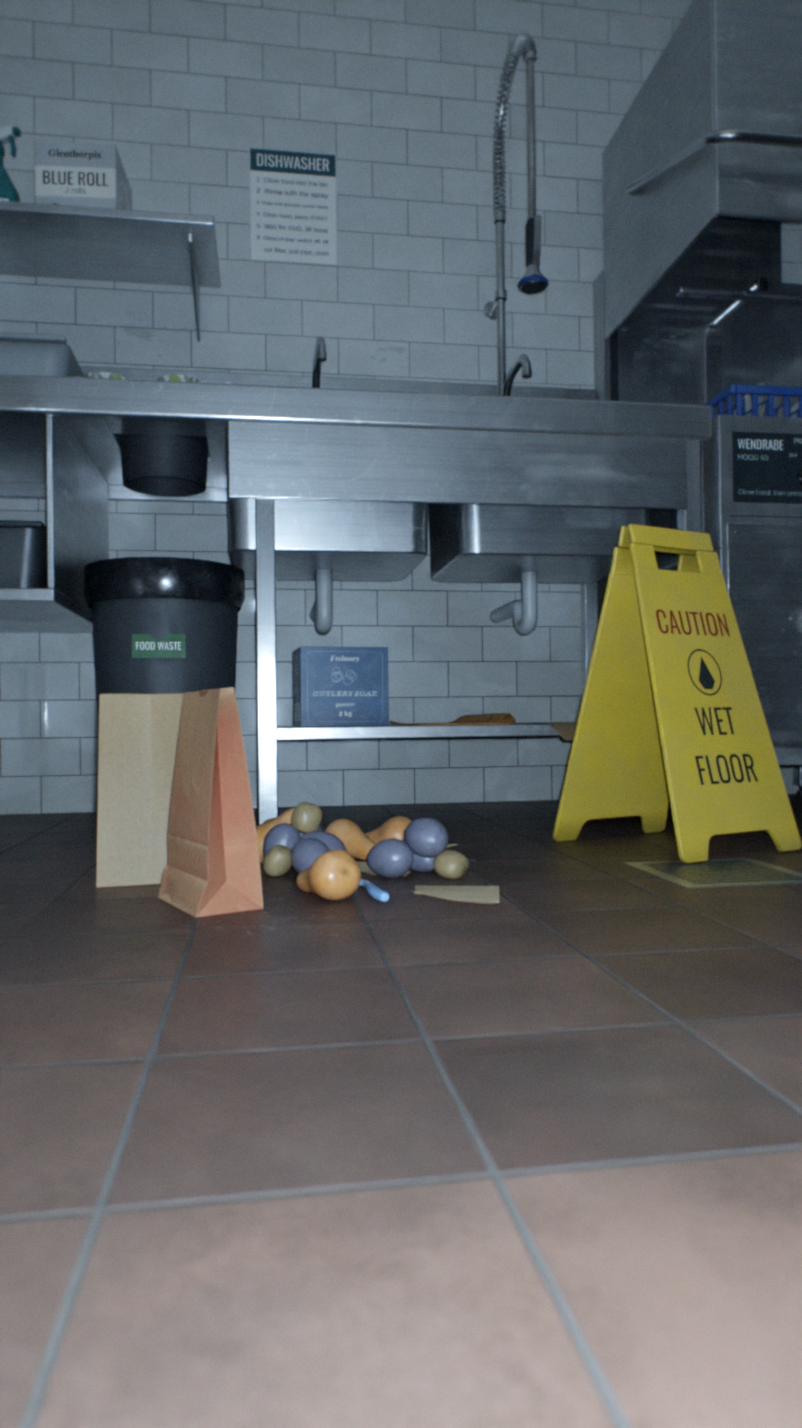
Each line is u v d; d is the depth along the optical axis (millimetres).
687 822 1453
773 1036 667
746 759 1559
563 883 1289
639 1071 604
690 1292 372
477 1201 444
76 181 2159
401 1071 609
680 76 2052
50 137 2375
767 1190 451
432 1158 488
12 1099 571
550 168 2583
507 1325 353
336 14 2492
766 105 1915
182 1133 521
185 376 1792
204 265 2314
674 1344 341
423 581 2519
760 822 1532
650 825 1826
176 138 2425
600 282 2535
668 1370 328
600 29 2608
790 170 1923
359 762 2489
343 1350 340
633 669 1698
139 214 2098
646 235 2241
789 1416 306
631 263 2333
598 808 1745
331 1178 468
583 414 1861
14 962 898
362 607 2493
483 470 1836
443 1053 641
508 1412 309
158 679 1899
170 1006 753
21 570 1771
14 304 2359
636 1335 347
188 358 2426
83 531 2022
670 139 2105
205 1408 312
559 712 2577
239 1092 577
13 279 2359
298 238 2468
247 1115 544
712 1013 720
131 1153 498
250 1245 409
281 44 2469
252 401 1759
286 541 1895
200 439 2003
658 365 2549
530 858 1520
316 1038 674
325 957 903
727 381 2581
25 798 2355
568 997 765
